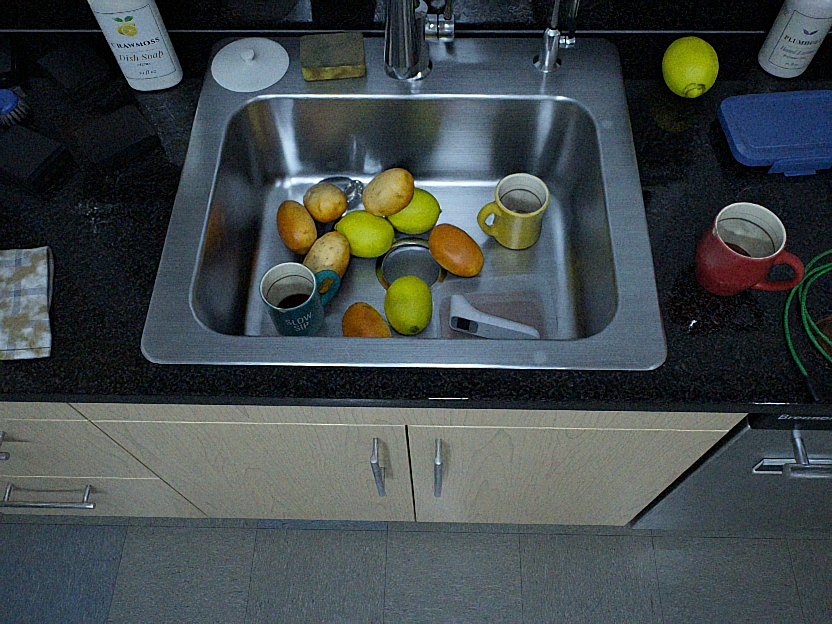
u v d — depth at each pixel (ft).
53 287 2.926
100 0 3.011
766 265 2.607
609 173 3.158
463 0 3.480
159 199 3.141
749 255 2.864
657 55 3.532
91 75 3.413
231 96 3.429
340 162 3.832
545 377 2.692
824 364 2.699
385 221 3.580
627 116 3.323
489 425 3.221
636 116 3.335
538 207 3.646
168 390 2.692
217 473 4.029
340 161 3.825
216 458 3.772
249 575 5.195
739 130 3.166
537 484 4.079
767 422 3.004
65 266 2.976
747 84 3.424
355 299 3.582
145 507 4.816
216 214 3.176
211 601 5.113
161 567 5.233
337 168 3.874
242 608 5.086
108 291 2.912
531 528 5.326
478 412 3.079
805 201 3.076
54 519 5.418
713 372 2.690
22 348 2.762
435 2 3.494
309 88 3.447
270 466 3.881
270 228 3.800
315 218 3.686
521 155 3.752
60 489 4.435
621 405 2.669
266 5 3.531
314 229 3.610
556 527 5.326
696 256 2.789
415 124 3.575
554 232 3.757
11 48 3.511
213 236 3.137
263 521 5.384
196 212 3.090
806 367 2.694
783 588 5.090
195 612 5.078
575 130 3.492
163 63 3.342
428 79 3.463
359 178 3.918
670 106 3.362
